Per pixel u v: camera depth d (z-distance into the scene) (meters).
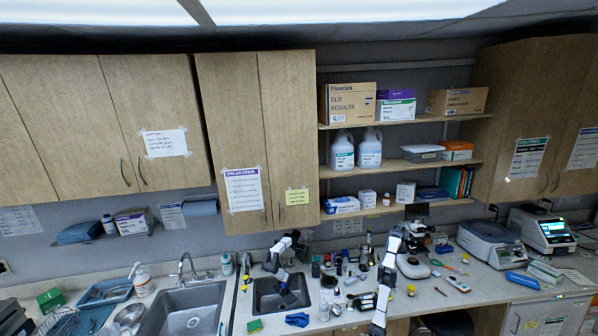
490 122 1.581
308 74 1.218
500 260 1.705
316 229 1.916
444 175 1.831
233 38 1.265
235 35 1.202
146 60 1.099
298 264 1.877
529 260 1.813
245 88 1.197
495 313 1.677
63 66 1.066
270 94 1.223
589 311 1.743
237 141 1.276
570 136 1.569
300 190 1.421
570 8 1.179
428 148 1.611
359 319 1.409
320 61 1.515
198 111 1.214
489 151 1.606
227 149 1.282
